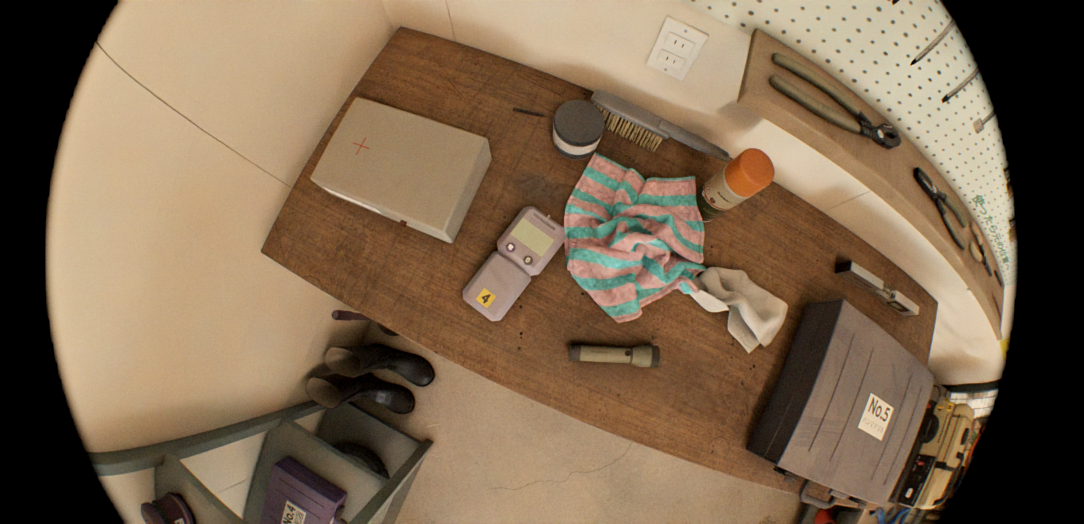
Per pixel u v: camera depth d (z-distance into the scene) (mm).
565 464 1393
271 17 467
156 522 324
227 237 600
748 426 623
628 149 715
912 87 304
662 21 495
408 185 608
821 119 375
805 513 1241
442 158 617
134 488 379
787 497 1350
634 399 633
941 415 795
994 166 234
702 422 625
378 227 682
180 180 444
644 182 696
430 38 760
